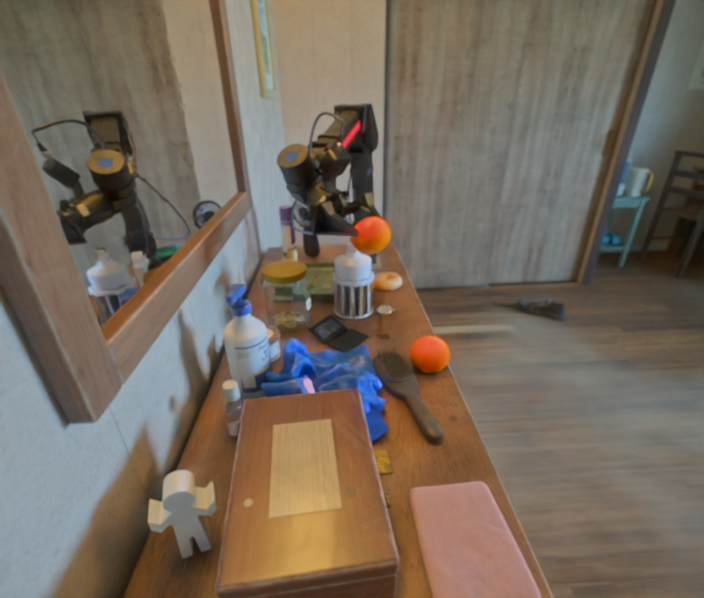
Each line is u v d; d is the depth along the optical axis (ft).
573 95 7.783
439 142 7.990
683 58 9.305
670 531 4.153
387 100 7.513
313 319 3.023
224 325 2.853
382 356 2.450
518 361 6.903
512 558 1.393
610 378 6.423
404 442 1.918
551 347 7.262
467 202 8.608
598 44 7.385
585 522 4.259
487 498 1.608
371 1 6.041
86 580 1.230
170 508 1.312
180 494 1.301
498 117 7.809
